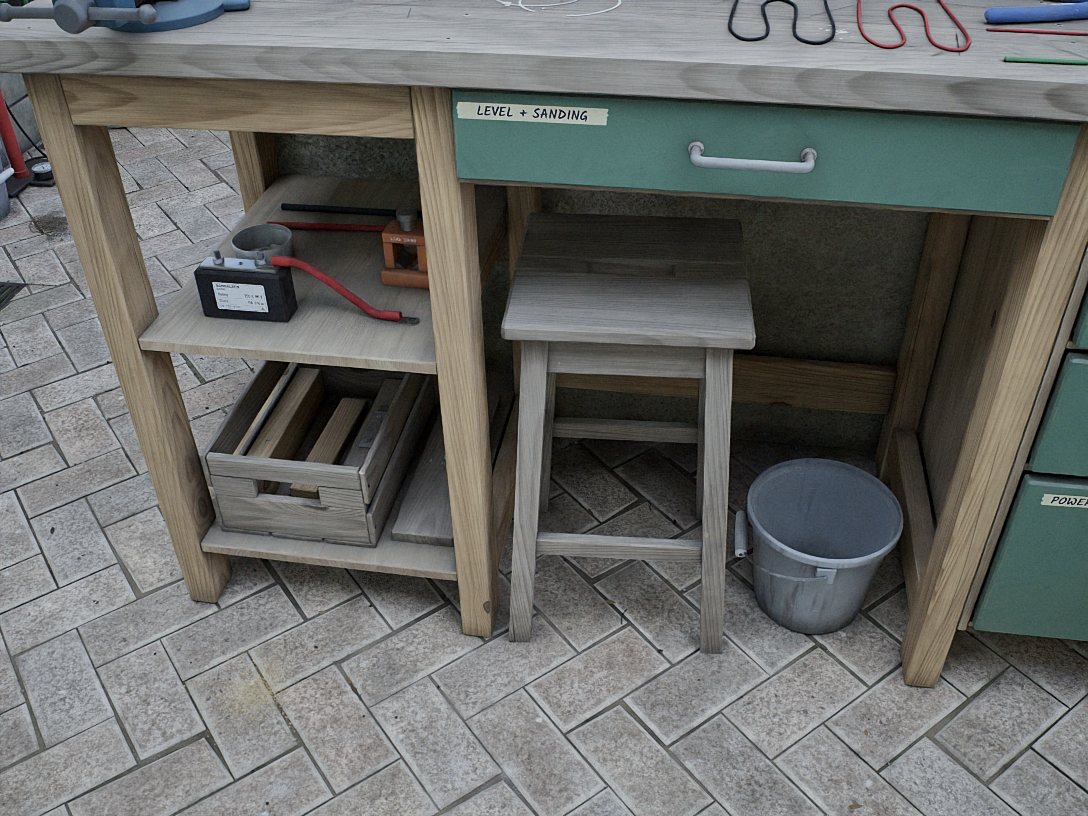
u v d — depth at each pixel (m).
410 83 1.008
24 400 2.052
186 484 1.481
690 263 1.333
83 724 1.436
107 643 1.552
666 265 1.335
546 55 0.970
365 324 1.332
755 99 0.963
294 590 1.639
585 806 1.331
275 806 1.333
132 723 1.436
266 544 1.536
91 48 1.038
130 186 2.847
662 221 1.422
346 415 1.738
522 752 1.396
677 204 1.658
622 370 1.272
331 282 1.308
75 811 1.328
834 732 1.420
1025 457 1.198
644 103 0.996
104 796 1.344
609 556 1.446
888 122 0.968
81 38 1.035
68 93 1.111
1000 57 0.951
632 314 1.232
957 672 1.491
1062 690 1.461
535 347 1.258
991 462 1.210
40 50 1.048
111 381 2.100
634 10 1.074
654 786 1.352
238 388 2.075
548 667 1.514
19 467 1.884
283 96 1.074
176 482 1.457
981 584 1.330
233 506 1.520
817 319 1.744
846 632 1.555
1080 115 0.922
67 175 1.173
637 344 1.217
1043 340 1.102
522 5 1.089
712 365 1.249
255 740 1.414
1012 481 1.222
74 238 1.226
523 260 1.339
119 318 1.291
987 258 1.399
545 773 1.370
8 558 1.698
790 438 1.906
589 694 1.472
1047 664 1.498
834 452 1.890
